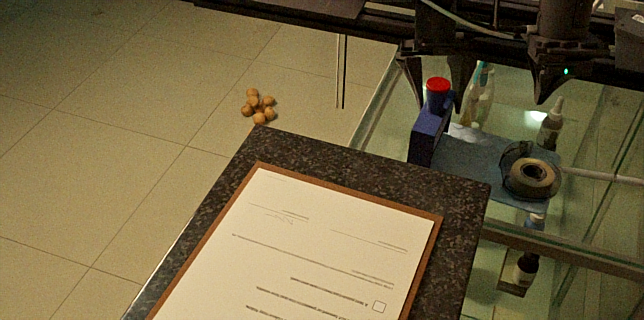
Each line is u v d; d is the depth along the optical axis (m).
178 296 0.600
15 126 2.410
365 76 2.688
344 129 2.435
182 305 0.592
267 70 2.704
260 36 2.894
